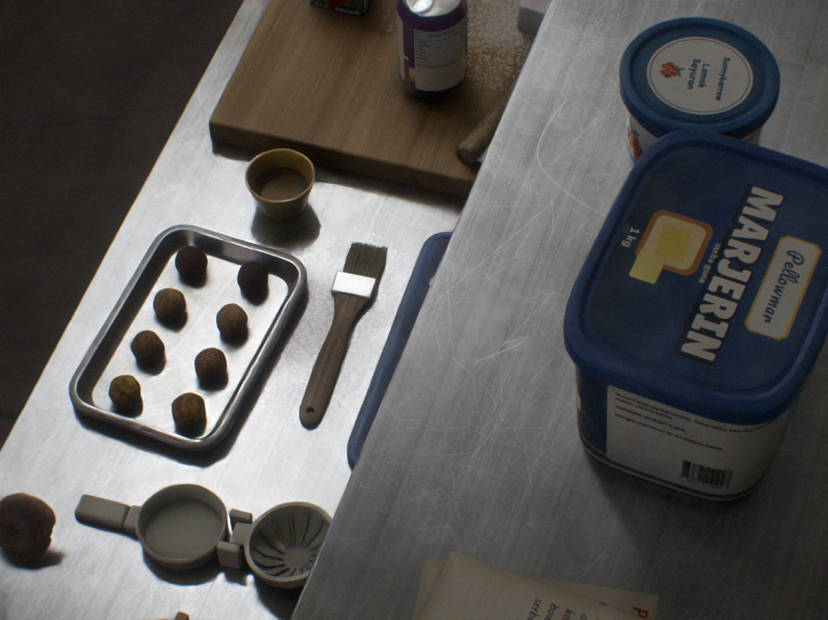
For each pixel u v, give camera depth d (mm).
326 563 911
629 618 887
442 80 1900
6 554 1681
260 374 1784
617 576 903
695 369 859
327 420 1754
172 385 1777
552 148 1052
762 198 913
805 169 921
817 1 1112
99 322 1821
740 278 886
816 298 879
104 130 3086
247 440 1743
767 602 894
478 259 1010
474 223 1024
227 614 1644
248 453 1735
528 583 898
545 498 928
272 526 1674
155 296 1809
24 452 1740
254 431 1748
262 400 1767
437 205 1892
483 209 1029
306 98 1937
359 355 1793
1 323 2875
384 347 1781
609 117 1064
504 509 925
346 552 914
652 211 910
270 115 1926
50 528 1660
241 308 1798
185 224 1885
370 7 2008
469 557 906
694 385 854
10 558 1679
